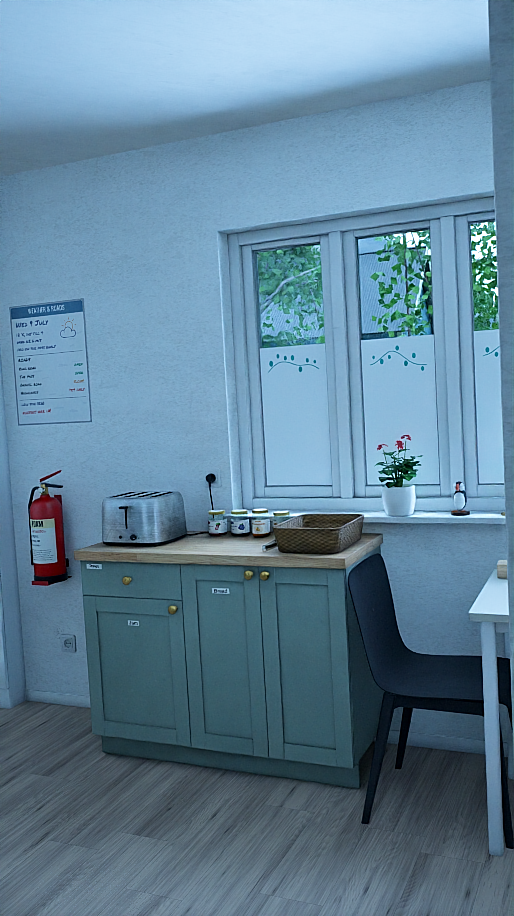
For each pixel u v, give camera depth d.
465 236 3.201
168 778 3.155
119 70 2.737
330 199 3.273
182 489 3.649
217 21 2.422
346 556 2.878
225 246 3.548
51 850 2.687
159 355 3.637
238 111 3.190
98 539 3.849
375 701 3.196
